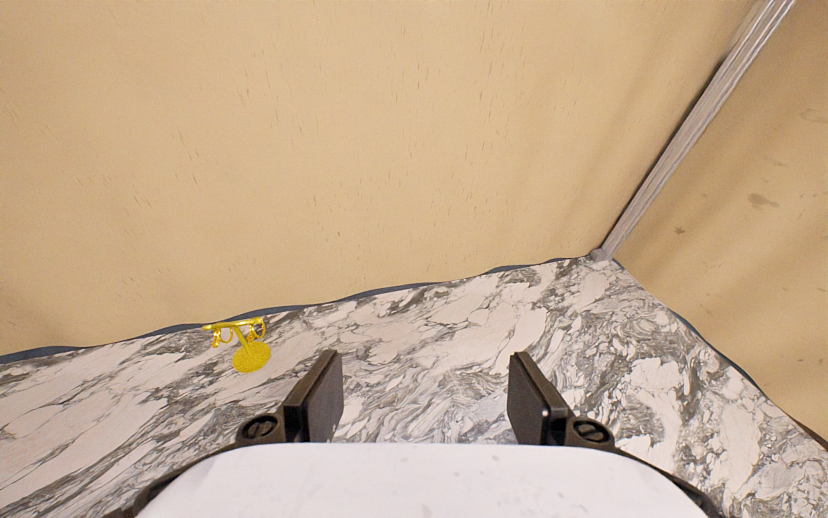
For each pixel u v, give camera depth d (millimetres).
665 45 495
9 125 311
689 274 673
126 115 332
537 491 51
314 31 334
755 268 576
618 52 467
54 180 354
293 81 355
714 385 583
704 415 536
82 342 500
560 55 451
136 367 492
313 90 370
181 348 524
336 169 450
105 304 472
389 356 555
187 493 51
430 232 599
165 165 378
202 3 290
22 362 479
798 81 488
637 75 509
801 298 520
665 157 650
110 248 427
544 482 53
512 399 125
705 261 641
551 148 565
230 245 484
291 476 54
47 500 366
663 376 585
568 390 543
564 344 616
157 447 416
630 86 518
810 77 476
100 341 508
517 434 118
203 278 501
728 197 587
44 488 374
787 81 499
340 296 637
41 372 471
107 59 300
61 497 369
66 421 427
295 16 319
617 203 738
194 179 401
